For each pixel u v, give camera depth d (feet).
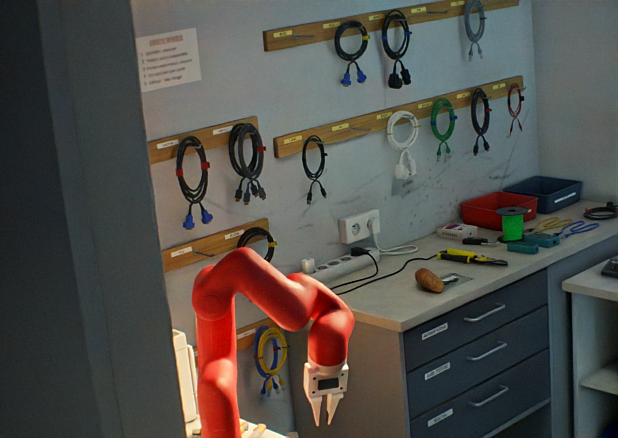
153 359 6.236
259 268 7.307
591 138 13.912
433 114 12.720
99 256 5.892
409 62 12.611
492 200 13.810
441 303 10.965
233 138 10.800
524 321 12.039
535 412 12.836
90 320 5.706
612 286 12.007
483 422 11.792
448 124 13.225
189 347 8.998
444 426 11.340
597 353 12.865
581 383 12.667
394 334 10.683
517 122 14.144
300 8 11.375
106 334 5.789
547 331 12.372
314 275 11.730
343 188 12.174
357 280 11.784
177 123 10.525
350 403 11.395
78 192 5.550
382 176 12.570
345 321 7.562
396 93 12.536
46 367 6.101
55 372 6.039
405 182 12.848
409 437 10.980
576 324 12.467
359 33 11.904
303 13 11.413
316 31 11.476
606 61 13.467
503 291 11.699
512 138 14.117
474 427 11.695
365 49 11.810
